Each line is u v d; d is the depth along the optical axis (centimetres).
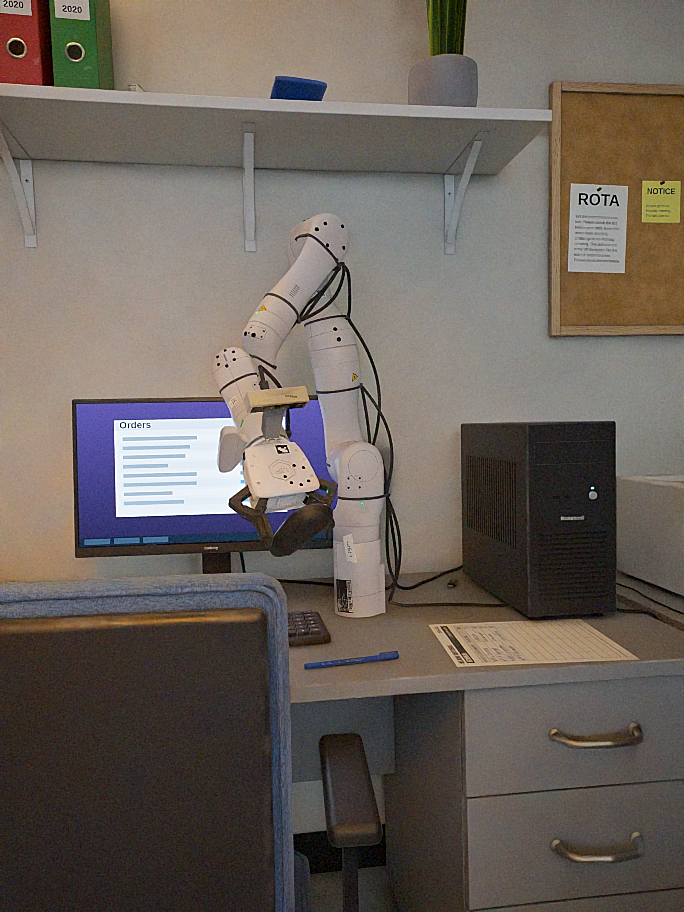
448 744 112.9
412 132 144.5
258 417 108.2
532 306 173.8
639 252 175.5
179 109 132.1
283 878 59.6
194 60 159.4
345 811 77.7
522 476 126.2
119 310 159.7
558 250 171.7
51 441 159.1
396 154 155.9
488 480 143.5
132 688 53.3
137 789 54.4
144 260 160.0
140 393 161.3
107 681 53.0
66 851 54.7
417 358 170.2
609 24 172.9
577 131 171.6
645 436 179.8
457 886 110.9
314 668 105.1
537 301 173.9
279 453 105.0
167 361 161.8
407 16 165.8
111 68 152.3
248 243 162.8
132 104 129.9
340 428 135.5
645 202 175.0
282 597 56.6
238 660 53.6
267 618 54.2
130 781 54.3
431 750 123.5
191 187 160.7
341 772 86.1
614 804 108.5
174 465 141.7
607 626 123.4
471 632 121.0
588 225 173.2
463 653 110.3
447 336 171.0
